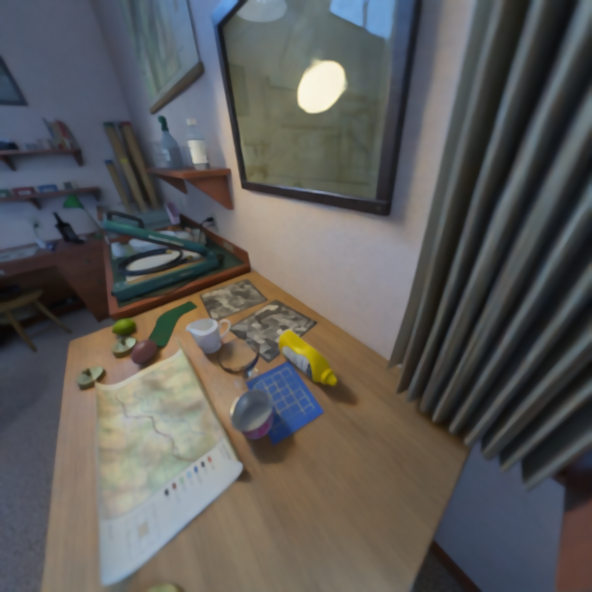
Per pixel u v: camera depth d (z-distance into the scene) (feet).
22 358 5.825
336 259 2.094
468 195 0.924
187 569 1.014
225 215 3.798
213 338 2.076
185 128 3.695
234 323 2.565
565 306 0.757
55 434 4.153
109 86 6.253
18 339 6.473
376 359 2.070
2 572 2.695
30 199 5.778
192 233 4.376
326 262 2.223
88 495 1.251
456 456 1.380
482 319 0.990
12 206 5.908
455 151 1.005
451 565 2.544
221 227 4.187
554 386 0.870
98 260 6.440
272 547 1.072
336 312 2.421
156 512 1.186
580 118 0.584
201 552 1.060
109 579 0.932
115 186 6.626
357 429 1.548
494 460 1.603
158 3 2.735
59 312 7.422
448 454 1.392
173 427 1.572
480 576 2.270
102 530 1.045
